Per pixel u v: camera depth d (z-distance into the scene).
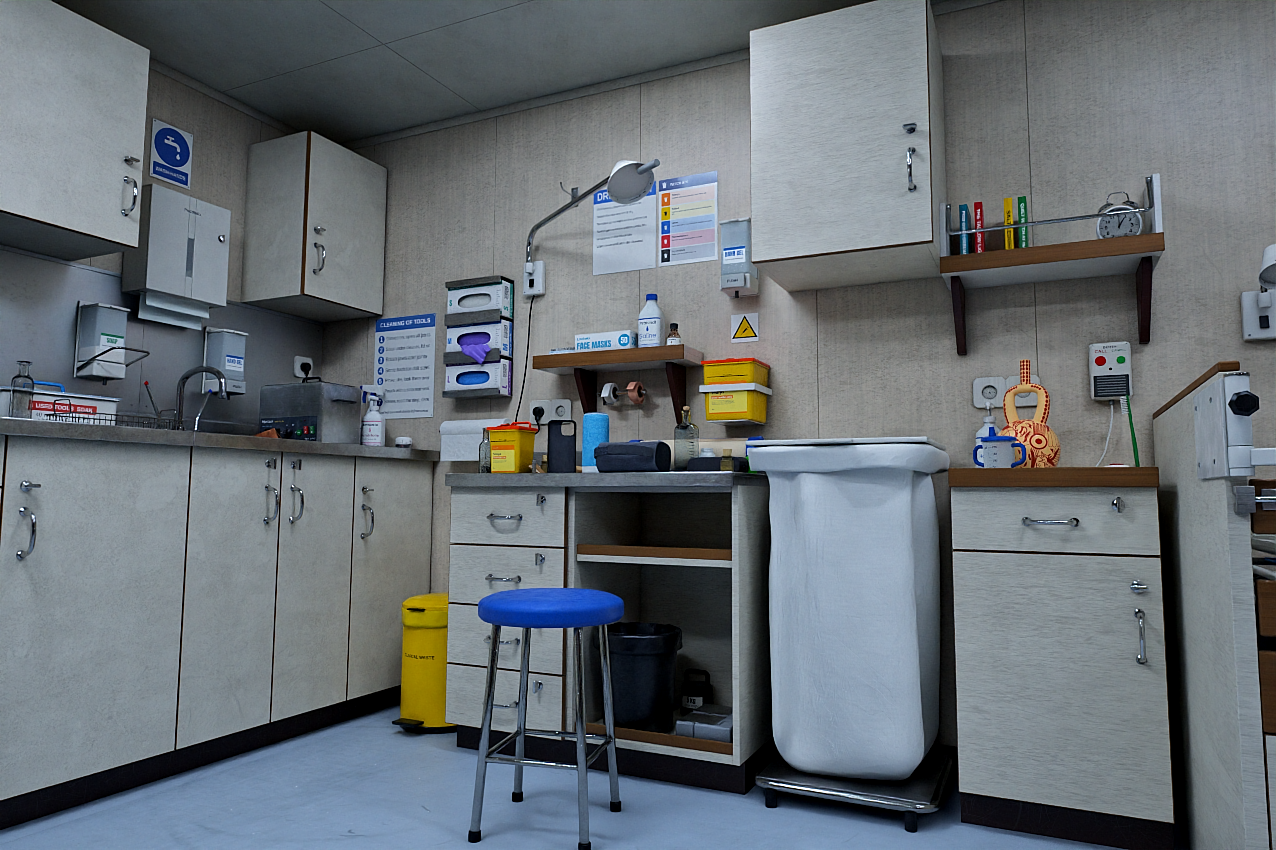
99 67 2.351
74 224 2.275
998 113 2.394
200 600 2.274
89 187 2.314
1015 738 1.880
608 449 2.228
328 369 3.443
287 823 1.928
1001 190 2.373
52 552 1.940
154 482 2.168
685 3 2.498
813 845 1.824
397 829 1.897
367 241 3.269
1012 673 1.893
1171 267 2.177
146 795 2.100
